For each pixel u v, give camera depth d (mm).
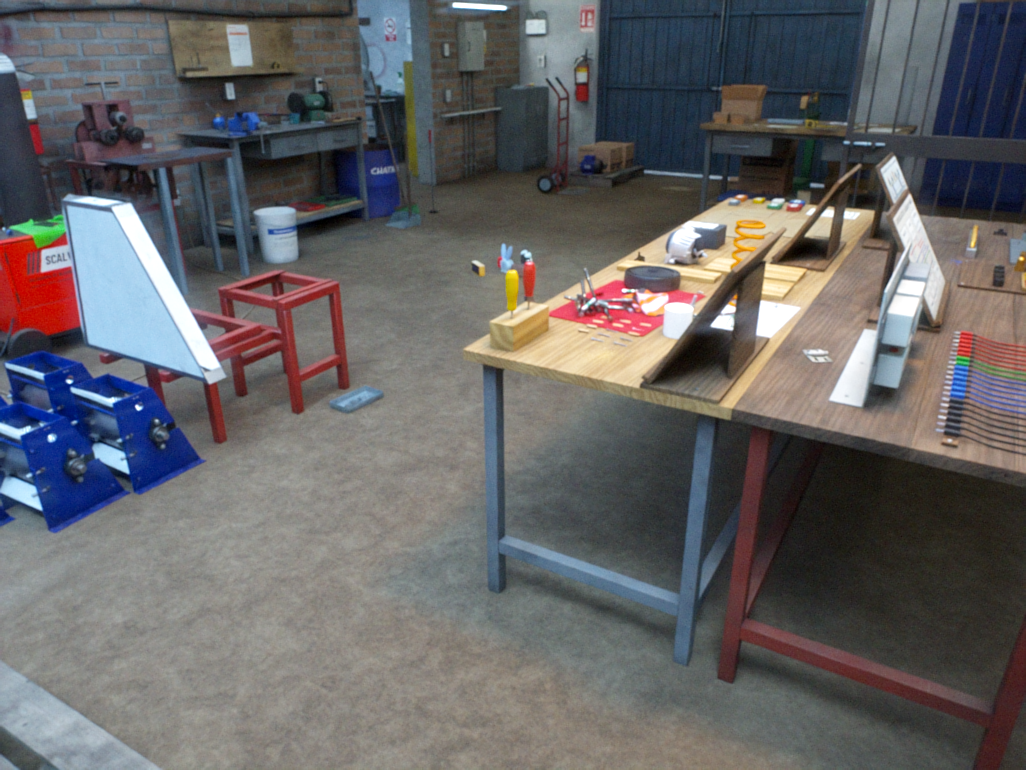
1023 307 2263
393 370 3842
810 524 2606
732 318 2181
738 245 2202
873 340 2009
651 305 2233
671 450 3081
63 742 1663
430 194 8251
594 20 9044
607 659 2042
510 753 1774
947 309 2249
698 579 1912
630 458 3023
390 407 3453
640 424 3290
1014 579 2337
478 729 1836
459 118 8857
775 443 2735
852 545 2497
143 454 2804
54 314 3951
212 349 3036
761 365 1868
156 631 2146
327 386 3667
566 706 1898
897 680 1722
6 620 2190
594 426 3275
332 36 6942
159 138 5695
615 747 1788
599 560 2431
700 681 1970
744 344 1803
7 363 3004
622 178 8935
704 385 1732
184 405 3481
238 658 2051
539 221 6996
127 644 2100
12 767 1606
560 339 2036
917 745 1789
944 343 1998
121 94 5380
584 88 9262
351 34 7138
